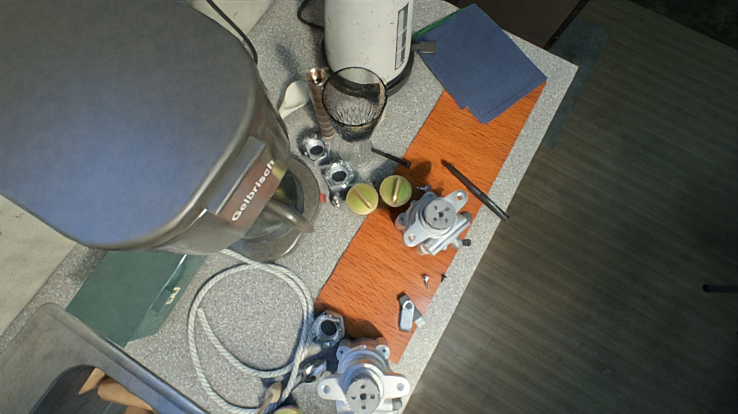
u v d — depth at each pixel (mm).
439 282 483
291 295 479
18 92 197
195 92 200
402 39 460
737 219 1421
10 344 455
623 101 1550
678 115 1536
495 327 1305
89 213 183
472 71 557
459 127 542
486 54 565
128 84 200
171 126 195
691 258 1379
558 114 1528
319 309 472
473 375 1263
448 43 573
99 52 204
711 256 1382
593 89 1563
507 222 1406
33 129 193
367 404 343
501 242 1385
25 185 186
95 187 186
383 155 522
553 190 1442
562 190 1443
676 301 1337
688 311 1329
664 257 1379
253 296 478
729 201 1440
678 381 1267
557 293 1339
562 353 1286
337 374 380
